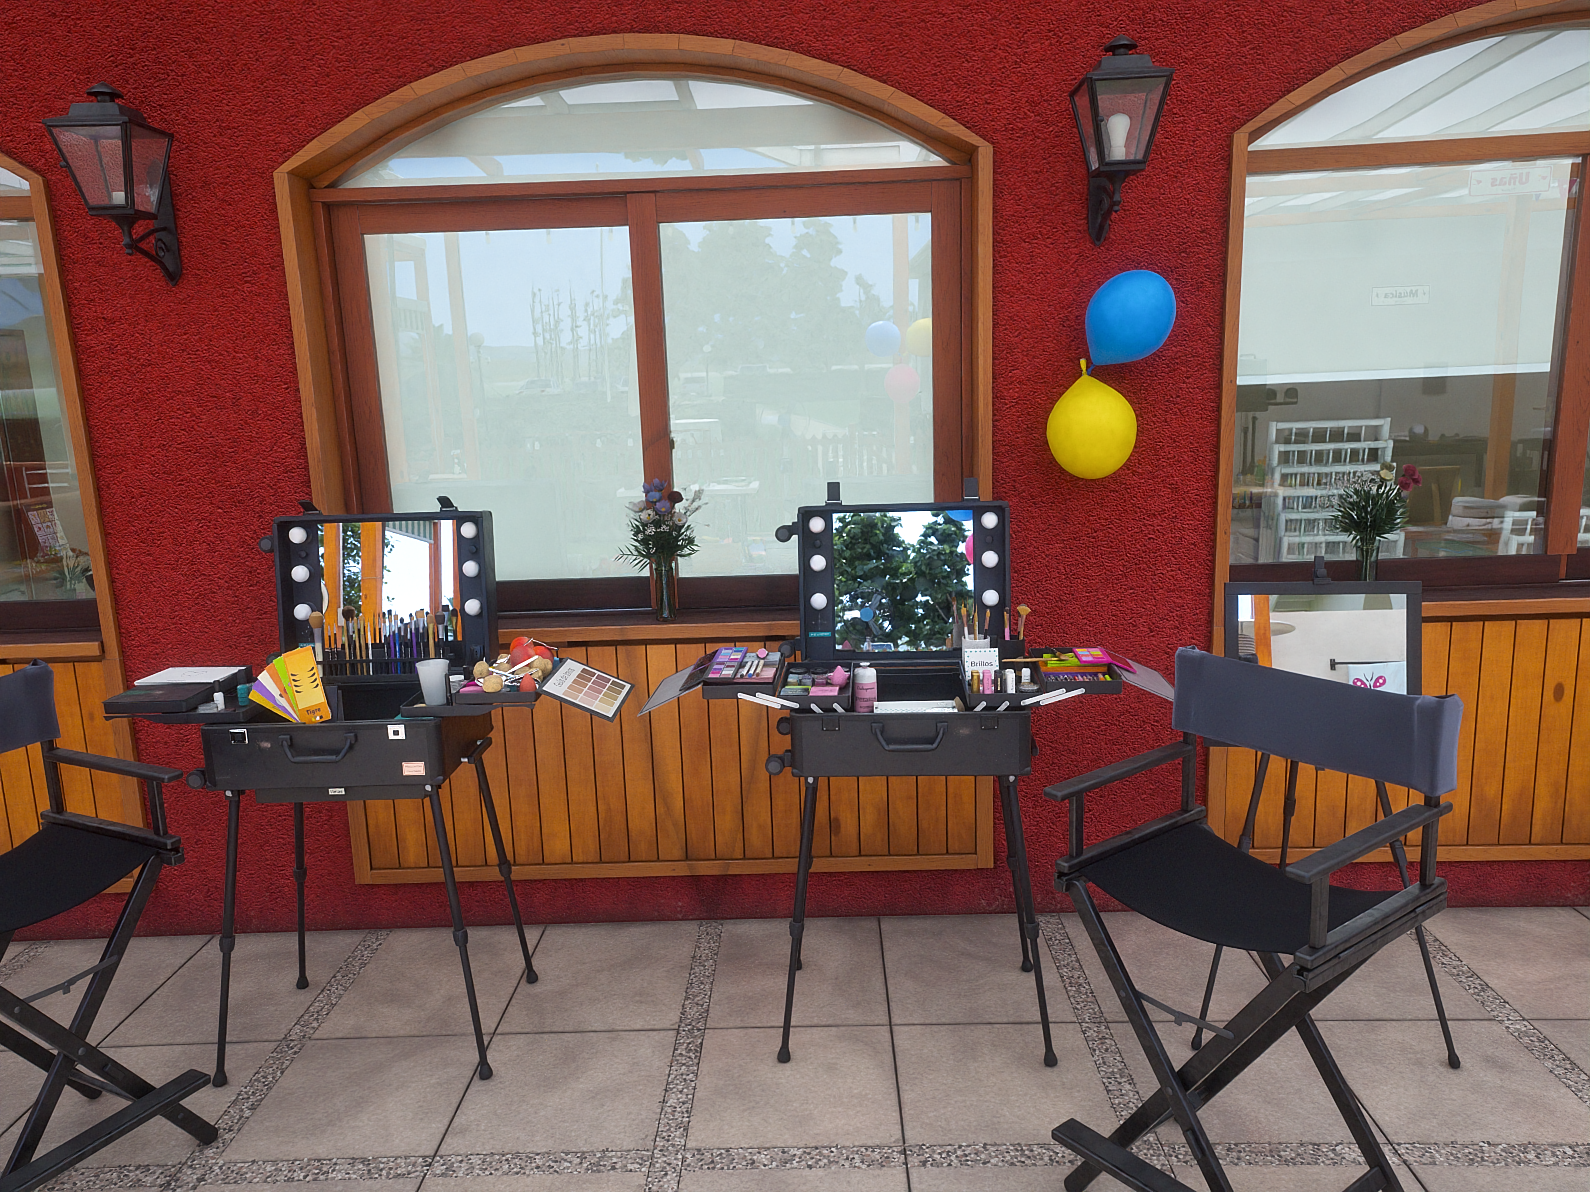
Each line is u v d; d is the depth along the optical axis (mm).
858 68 3348
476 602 3342
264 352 3538
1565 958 3468
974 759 2885
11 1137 2906
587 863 3813
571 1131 2818
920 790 3741
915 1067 3017
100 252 3494
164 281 3506
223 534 3647
